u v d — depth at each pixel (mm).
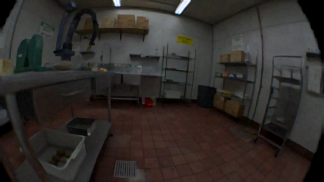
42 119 188
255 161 760
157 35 2892
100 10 2323
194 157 1031
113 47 2734
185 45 3118
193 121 2063
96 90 691
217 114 2552
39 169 129
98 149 728
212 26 3105
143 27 2493
